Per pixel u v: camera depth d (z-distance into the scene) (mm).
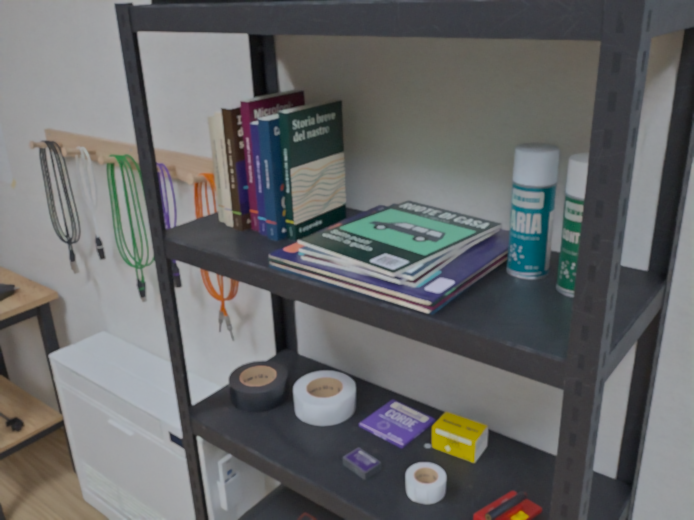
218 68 1510
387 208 1226
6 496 2536
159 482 1925
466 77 1137
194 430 1420
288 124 1131
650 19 646
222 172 1264
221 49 1484
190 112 1621
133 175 1774
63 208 2039
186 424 1428
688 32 903
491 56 1097
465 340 887
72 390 2101
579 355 785
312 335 1607
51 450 2784
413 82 1205
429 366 1403
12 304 2254
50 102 2015
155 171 1254
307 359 1618
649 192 1010
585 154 925
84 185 2049
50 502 2498
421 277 973
